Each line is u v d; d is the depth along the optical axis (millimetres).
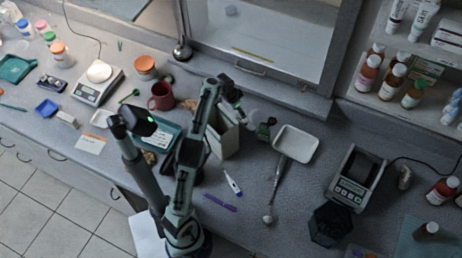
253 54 1389
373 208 1256
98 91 1501
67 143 1424
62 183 2308
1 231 2152
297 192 1295
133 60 1639
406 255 1167
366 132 1415
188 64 1489
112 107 1508
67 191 2279
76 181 1937
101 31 1743
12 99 1545
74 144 1420
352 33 1126
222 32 1579
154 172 1350
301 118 1456
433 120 1005
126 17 1254
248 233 1224
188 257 1258
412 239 1193
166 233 1108
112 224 2163
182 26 1428
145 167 914
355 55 1191
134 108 773
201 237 1159
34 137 1442
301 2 3028
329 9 2955
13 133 1687
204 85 1002
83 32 1744
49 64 1643
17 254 2079
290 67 1467
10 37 1743
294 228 1229
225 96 1098
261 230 1228
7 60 1660
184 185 931
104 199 1978
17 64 1632
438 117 1010
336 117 1453
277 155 1374
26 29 1674
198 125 916
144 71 1511
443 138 1280
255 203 1278
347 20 1055
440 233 1200
